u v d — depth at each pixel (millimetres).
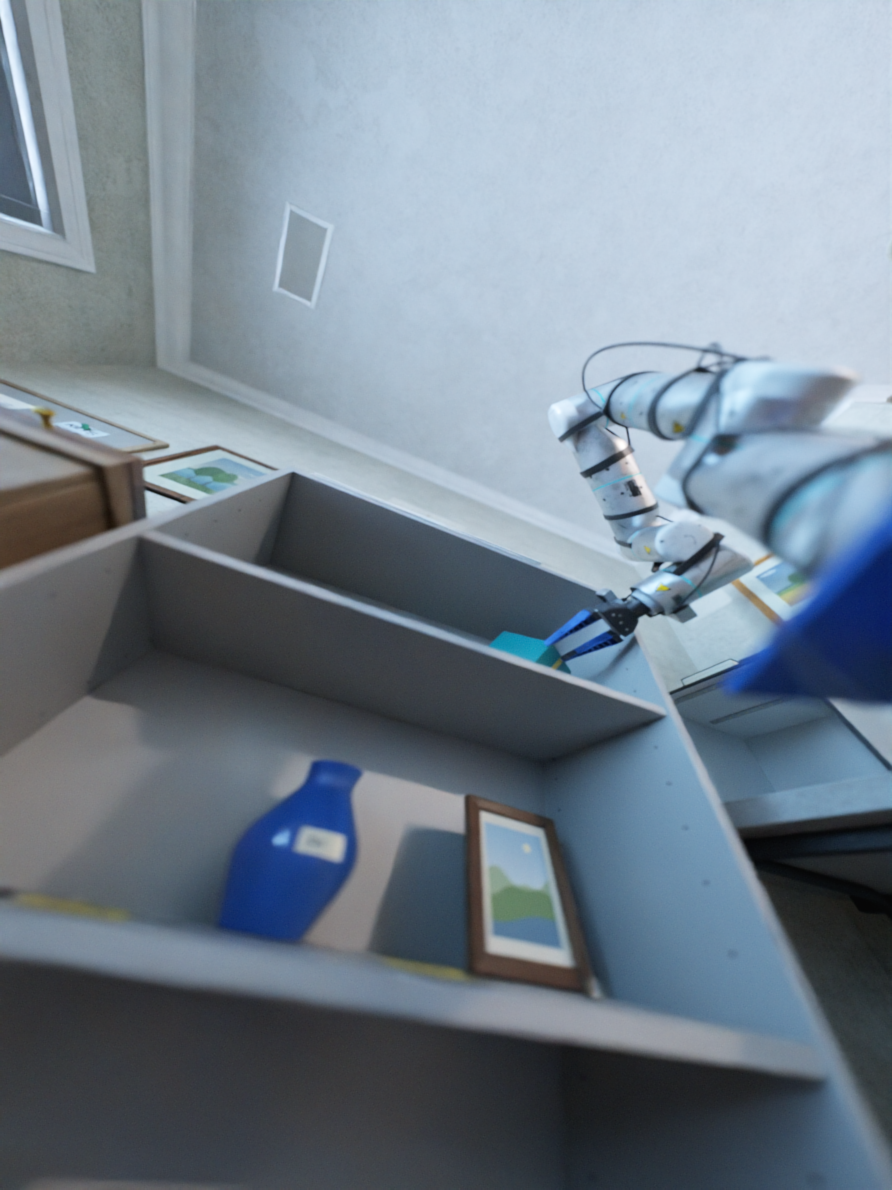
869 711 749
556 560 1857
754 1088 302
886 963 729
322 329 1712
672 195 1284
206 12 1146
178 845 453
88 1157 290
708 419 421
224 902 344
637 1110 354
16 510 343
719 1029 273
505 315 1585
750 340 1536
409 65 1166
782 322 1482
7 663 379
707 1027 271
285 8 1122
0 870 385
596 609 706
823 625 191
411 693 632
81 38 1032
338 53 1167
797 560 266
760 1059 268
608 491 751
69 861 408
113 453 472
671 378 514
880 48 1041
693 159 1223
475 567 856
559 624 958
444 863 551
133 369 1694
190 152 1359
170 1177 296
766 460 318
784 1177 268
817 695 232
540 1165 369
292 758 585
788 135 1165
